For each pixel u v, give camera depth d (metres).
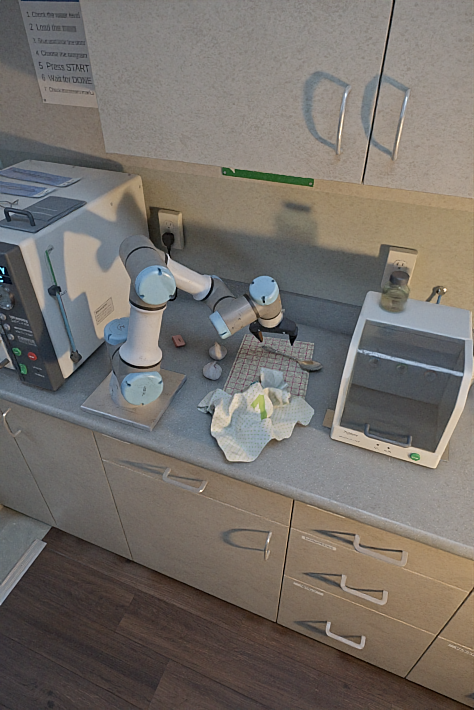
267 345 1.339
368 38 0.675
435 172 0.748
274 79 0.756
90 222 1.131
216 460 1.019
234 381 1.217
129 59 0.827
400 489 0.960
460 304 1.214
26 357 1.112
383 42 0.671
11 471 1.558
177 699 1.405
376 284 1.272
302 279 1.353
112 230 1.224
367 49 0.684
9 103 1.373
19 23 1.211
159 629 1.558
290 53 0.725
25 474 1.526
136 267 0.834
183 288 0.995
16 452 1.444
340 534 1.026
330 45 0.698
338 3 0.664
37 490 1.573
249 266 1.396
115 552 1.647
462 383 0.870
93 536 1.635
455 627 1.077
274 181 1.202
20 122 1.399
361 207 1.159
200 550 1.361
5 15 1.212
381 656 1.325
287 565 1.210
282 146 0.817
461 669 1.189
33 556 1.755
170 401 1.157
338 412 1.000
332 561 1.110
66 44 1.193
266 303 0.954
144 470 1.195
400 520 0.904
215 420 1.059
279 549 1.174
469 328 0.971
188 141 0.878
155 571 1.712
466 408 1.144
